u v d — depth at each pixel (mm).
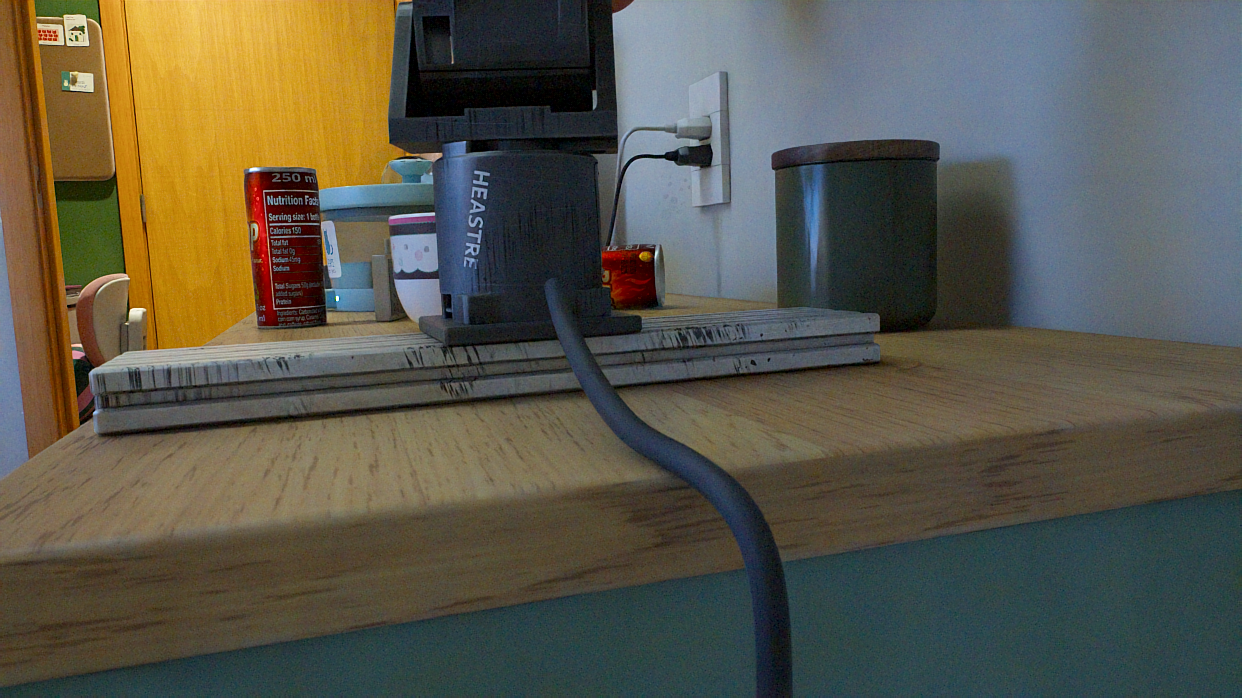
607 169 1213
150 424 275
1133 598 260
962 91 533
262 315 689
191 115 2917
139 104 2867
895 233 479
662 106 1002
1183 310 404
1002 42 499
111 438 268
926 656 239
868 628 232
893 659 235
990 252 520
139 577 169
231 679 184
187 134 2918
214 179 2955
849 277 482
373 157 3104
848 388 308
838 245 482
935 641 239
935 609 238
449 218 318
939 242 563
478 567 190
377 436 256
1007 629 246
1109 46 432
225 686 184
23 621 164
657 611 213
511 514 191
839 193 479
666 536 203
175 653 173
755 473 209
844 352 359
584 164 322
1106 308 445
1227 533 269
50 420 1944
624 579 201
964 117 533
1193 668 270
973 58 522
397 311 738
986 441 229
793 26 715
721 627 218
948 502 226
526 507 192
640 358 333
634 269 733
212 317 2991
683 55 934
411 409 299
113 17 2808
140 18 2846
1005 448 230
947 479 226
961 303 547
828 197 482
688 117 933
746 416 265
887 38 599
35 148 1928
